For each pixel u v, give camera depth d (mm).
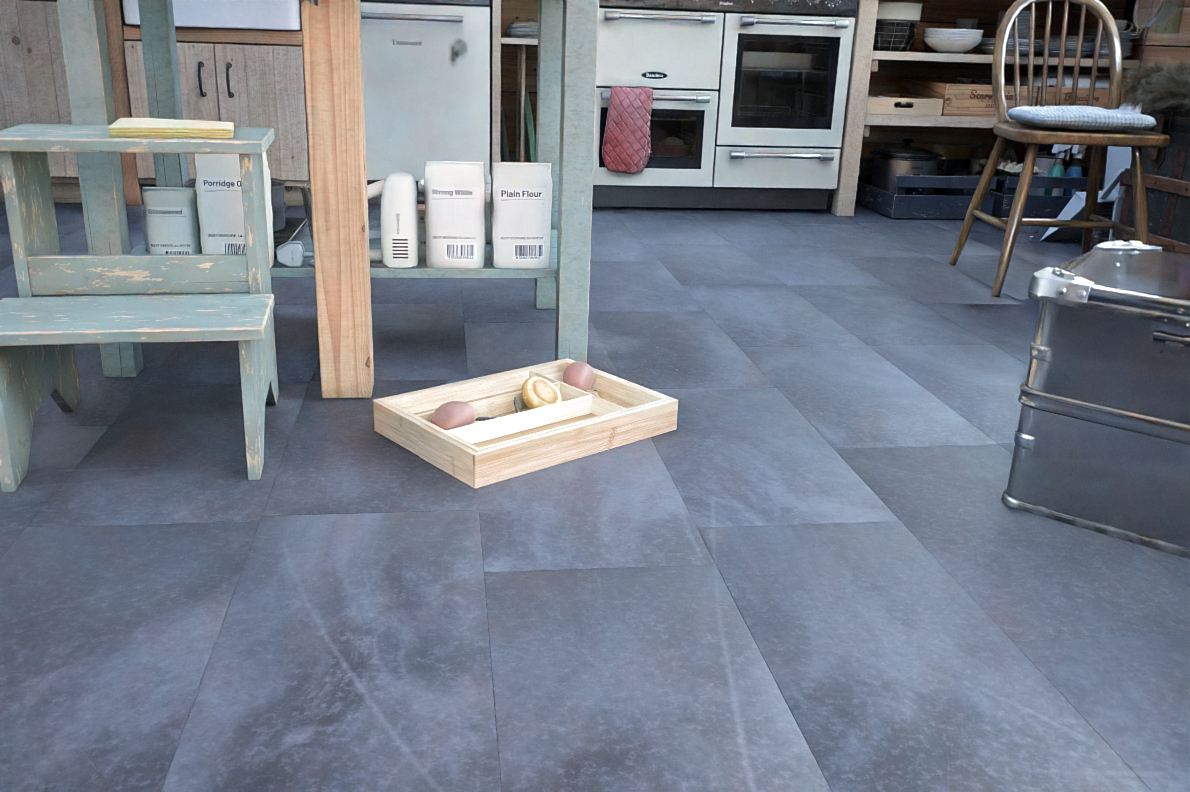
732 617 1270
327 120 1794
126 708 1064
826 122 4064
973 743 1057
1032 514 1578
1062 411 1516
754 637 1229
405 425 1726
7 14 3574
